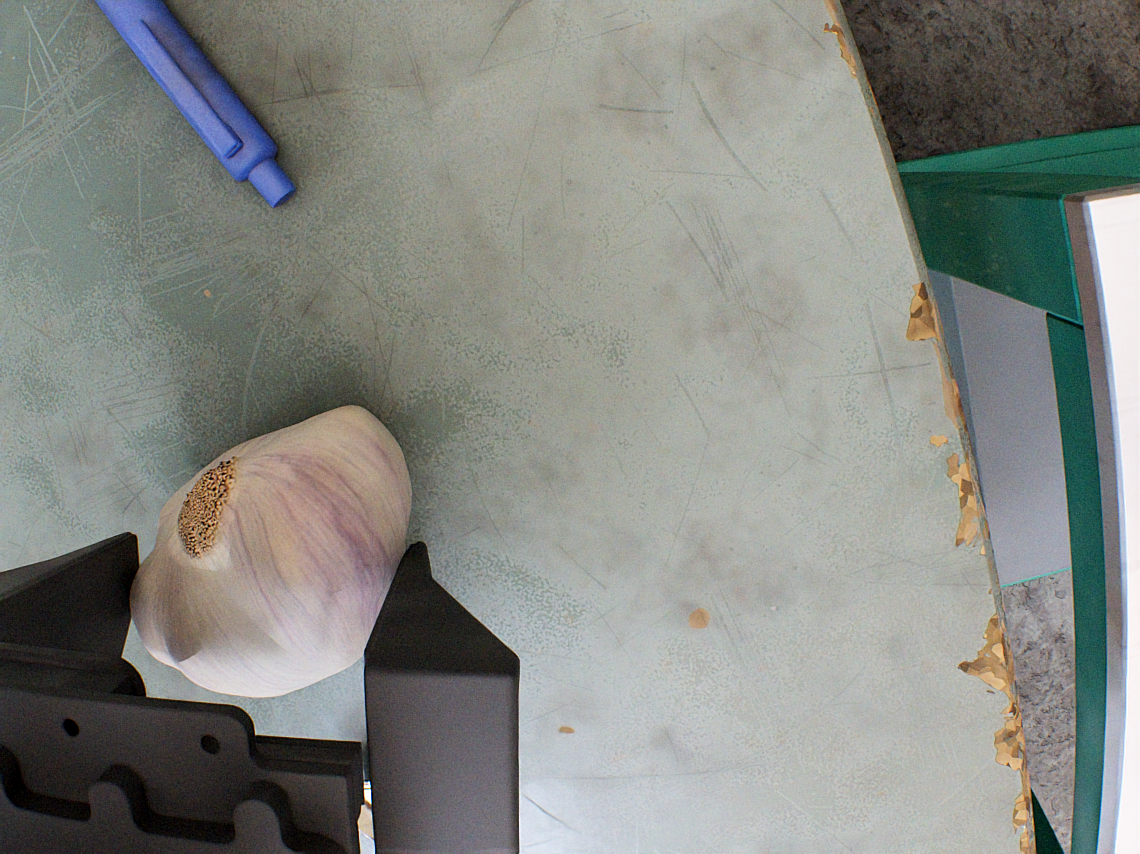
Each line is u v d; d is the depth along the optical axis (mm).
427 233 214
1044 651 1052
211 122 196
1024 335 655
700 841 248
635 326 216
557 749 244
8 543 243
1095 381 246
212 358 225
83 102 211
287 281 219
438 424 225
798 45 198
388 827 134
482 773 132
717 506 225
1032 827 244
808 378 216
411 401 224
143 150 214
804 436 219
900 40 902
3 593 153
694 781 243
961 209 336
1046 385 662
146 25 192
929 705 234
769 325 213
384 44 204
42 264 222
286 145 211
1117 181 248
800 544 225
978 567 224
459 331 219
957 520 221
